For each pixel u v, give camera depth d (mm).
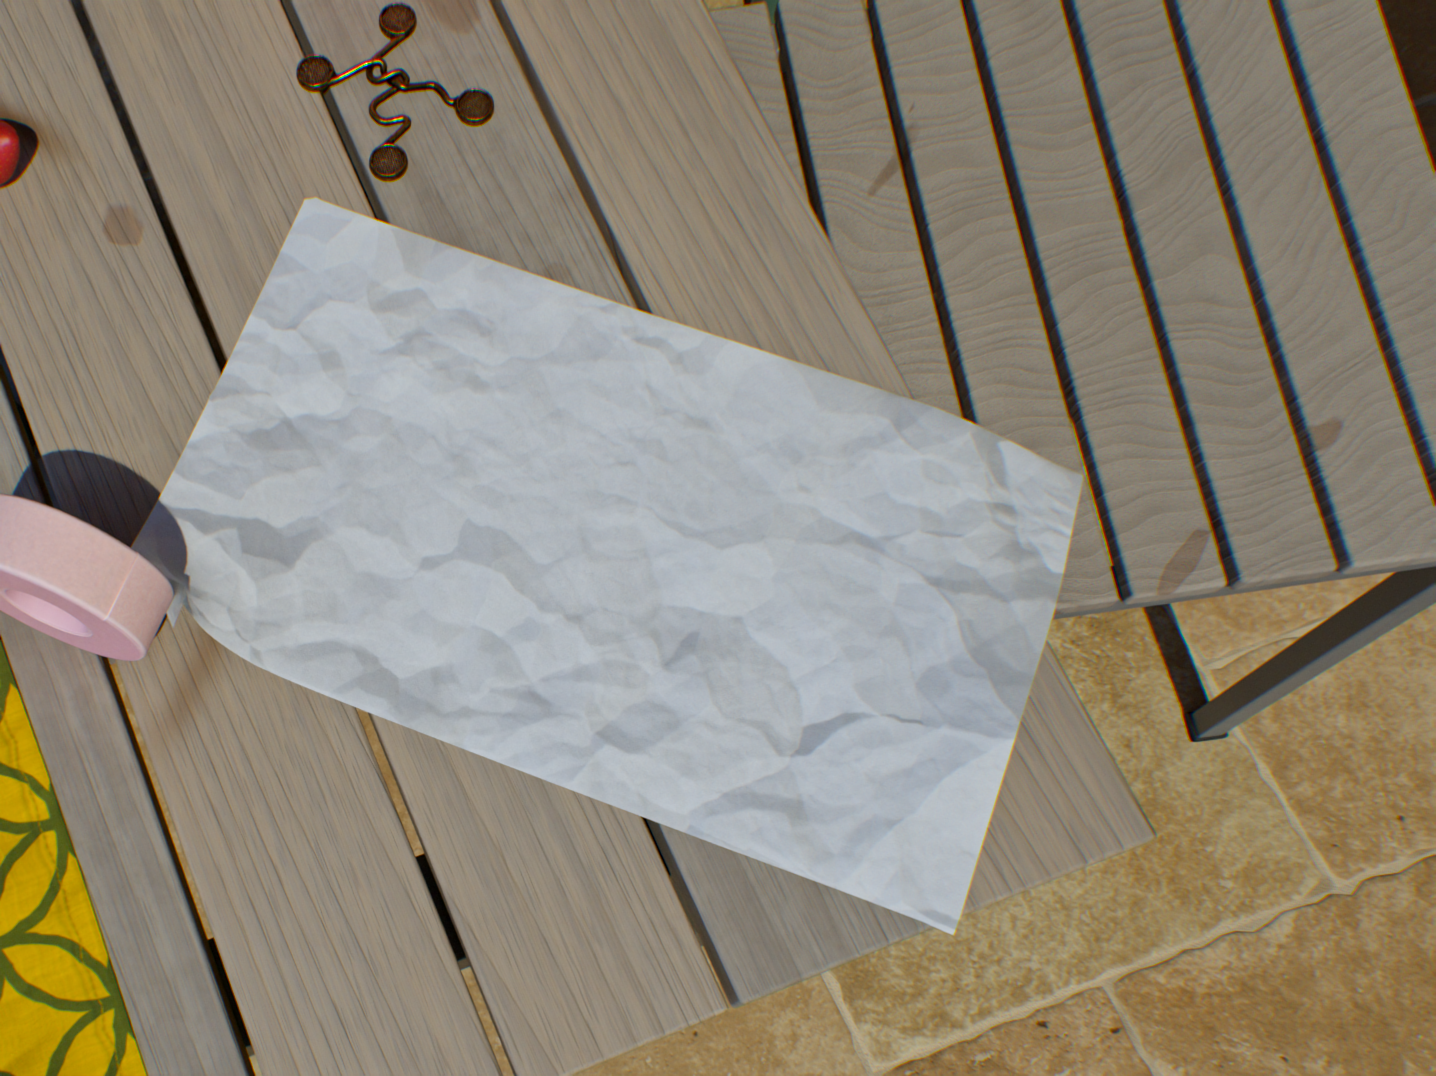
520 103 563
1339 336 841
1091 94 898
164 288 545
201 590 502
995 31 902
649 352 532
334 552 514
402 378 532
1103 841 481
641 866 482
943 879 477
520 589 509
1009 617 501
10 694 502
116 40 575
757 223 547
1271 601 1278
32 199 557
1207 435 828
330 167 558
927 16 906
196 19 577
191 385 534
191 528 513
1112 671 1265
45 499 527
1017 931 1207
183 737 498
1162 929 1205
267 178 557
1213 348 842
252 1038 471
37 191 558
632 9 573
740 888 480
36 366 538
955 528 510
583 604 506
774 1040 1188
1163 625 1275
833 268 541
